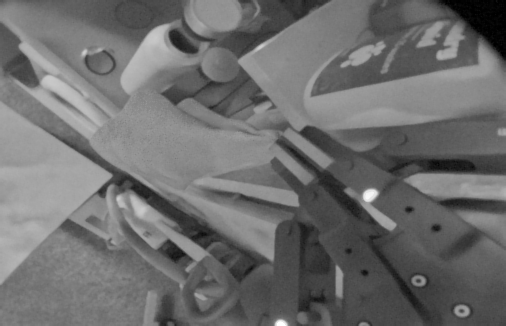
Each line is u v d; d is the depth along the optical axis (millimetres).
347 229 86
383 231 100
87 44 441
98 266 1427
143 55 324
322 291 106
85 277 1411
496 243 54
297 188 118
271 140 139
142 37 474
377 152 95
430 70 129
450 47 121
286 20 584
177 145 193
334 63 196
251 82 584
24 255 491
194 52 355
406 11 192
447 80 125
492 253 54
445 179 184
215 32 232
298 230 106
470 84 118
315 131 119
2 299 1256
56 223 504
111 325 1527
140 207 923
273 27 575
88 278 1418
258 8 226
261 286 866
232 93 571
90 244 1387
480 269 55
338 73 183
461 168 84
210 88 549
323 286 107
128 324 1570
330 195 100
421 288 70
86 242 1377
